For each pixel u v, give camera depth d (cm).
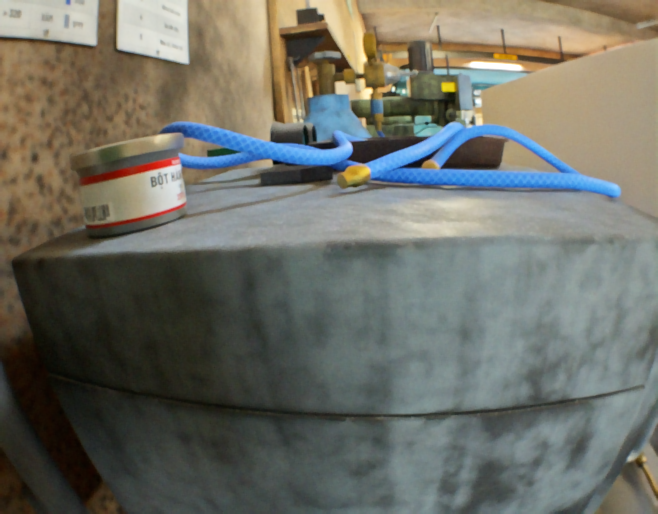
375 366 15.8
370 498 18.8
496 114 155.2
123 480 22.8
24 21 18.6
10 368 20.8
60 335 18.6
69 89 26.9
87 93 29.6
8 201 21.5
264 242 15.2
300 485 19.2
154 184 19.8
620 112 58.6
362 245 14.3
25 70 20.9
